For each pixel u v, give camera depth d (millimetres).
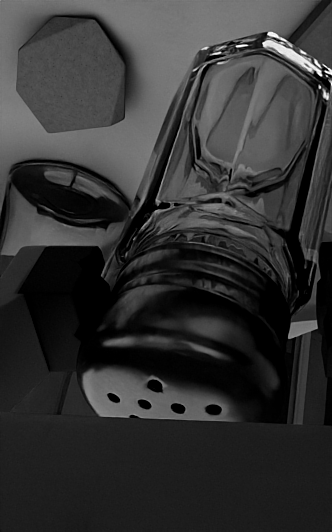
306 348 2635
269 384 71
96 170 444
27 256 92
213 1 272
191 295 73
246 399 70
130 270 84
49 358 91
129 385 74
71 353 90
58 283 84
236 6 272
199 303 72
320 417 2602
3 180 494
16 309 82
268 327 77
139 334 70
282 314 83
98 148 414
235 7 273
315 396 2631
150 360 70
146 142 394
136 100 354
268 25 278
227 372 68
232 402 71
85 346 77
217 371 68
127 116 371
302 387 2555
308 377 2653
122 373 73
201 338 68
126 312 73
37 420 50
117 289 86
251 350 70
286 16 271
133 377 72
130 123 377
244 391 70
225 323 71
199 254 80
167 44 304
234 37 290
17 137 423
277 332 79
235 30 286
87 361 76
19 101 381
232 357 69
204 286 75
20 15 307
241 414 72
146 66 323
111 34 306
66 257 91
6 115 399
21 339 85
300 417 2499
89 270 92
